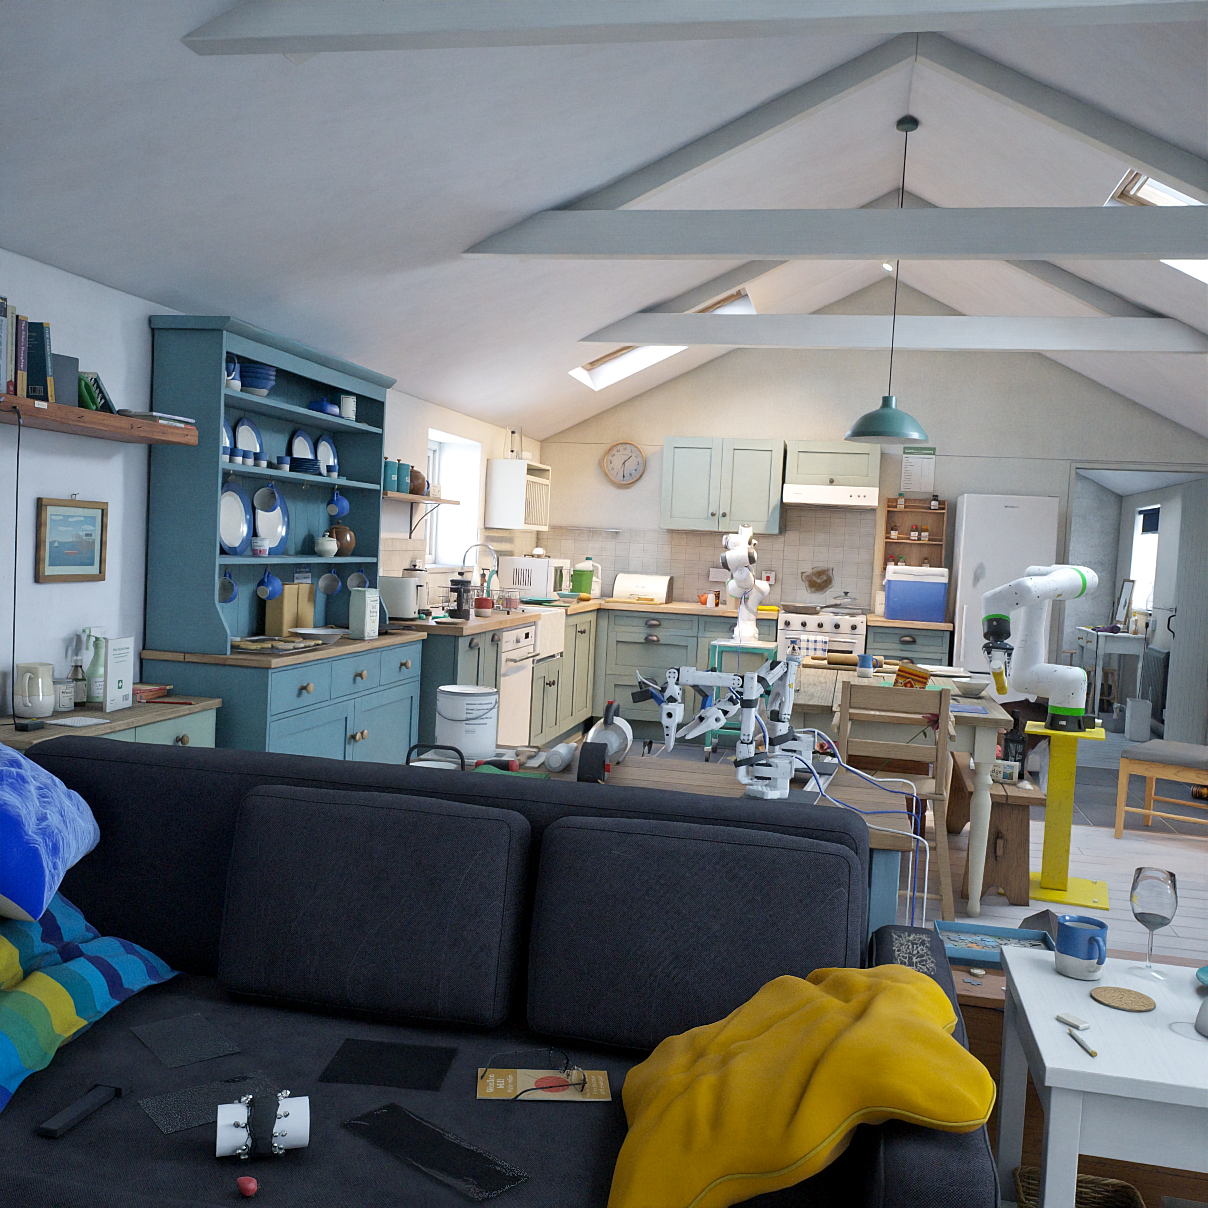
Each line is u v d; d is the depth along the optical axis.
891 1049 1.491
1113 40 3.637
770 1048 1.608
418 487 5.782
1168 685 8.742
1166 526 9.783
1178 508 9.452
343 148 3.406
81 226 3.239
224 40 2.645
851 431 5.133
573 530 8.508
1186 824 6.229
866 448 7.765
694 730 2.721
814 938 1.980
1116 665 10.995
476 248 4.500
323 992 2.126
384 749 4.806
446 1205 1.572
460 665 5.206
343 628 5.106
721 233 4.311
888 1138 1.448
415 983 2.093
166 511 3.854
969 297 7.425
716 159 4.413
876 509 8.082
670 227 4.348
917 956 2.066
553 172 4.155
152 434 3.483
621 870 2.051
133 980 2.142
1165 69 3.638
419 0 2.540
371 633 4.635
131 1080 1.838
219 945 2.209
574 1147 1.734
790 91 4.327
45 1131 1.693
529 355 6.259
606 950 2.032
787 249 4.266
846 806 2.593
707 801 2.201
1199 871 5.263
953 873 5.003
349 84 3.104
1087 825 6.074
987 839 4.601
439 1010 2.089
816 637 7.525
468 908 2.096
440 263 4.532
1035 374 7.839
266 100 3.021
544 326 5.869
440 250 4.411
